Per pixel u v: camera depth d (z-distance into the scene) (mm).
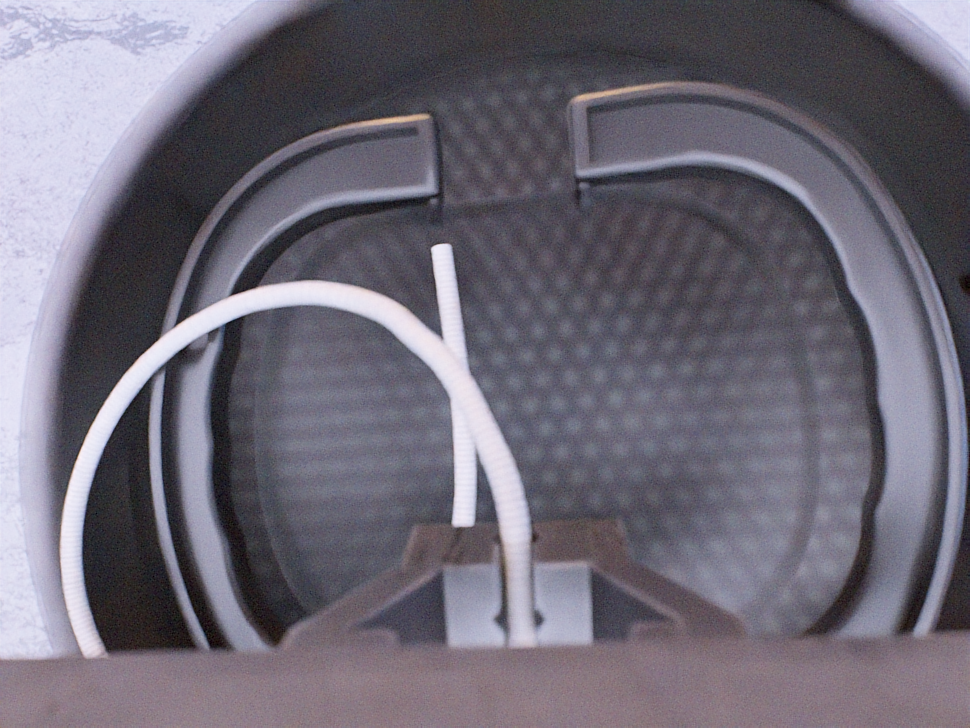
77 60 317
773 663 70
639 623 91
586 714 65
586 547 113
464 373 127
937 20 274
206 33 311
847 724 62
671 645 75
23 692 73
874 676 68
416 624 106
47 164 314
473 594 111
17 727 68
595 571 107
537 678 70
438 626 110
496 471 119
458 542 118
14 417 305
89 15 318
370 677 72
